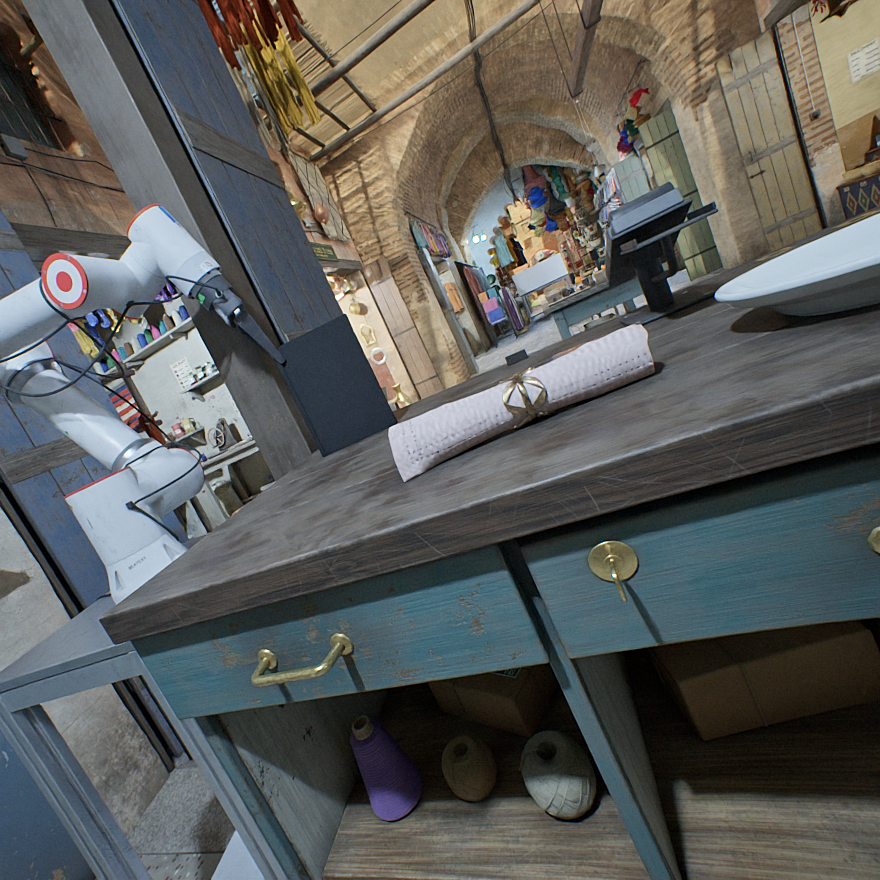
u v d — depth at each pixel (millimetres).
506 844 559
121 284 766
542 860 529
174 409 5209
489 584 370
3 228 1845
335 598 421
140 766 1575
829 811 470
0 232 1826
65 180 2999
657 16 5765
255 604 433
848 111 5335
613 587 341
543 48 8568
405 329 7465
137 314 855
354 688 447
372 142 7102
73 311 748
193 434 5077
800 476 285
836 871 435
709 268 6989
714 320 517
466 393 826
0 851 1241
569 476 312
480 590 374
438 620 395
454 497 365
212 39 1353
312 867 617
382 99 6895
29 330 769
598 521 337
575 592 351
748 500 297
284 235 1295
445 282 11280
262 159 1351
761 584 310
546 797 539
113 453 948
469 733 727
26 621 1441
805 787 493
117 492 817
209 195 1033
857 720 528
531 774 554
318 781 675
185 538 2081
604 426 361
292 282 1228
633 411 363
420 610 397
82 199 3060
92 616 846
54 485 1658
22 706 728
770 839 468
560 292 3579
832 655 529
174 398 5164
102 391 1972
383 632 416
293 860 599
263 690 487
